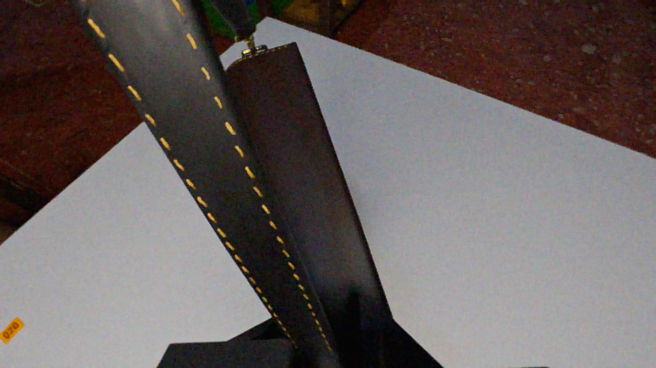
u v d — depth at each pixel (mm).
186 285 432
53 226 477
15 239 466
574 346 394
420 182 520
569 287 432
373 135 572
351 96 624
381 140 566
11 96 1628
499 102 618
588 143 566
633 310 416
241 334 91
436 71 1736
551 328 405
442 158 546
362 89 634
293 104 186
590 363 384
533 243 466
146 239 467
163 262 449
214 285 433
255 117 186
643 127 1536
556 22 1994
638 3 2135
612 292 429
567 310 417
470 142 565
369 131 577
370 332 101
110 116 1553
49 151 1438
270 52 200
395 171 532
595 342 396
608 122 1548
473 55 1812
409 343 95
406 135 573
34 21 1985
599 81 1708
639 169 536
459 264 449
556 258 454
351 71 663
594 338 399
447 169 534
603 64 1782
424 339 398
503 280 437
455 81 1694
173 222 481
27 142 1468
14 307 416
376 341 97
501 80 1702
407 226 480
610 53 1827
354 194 508
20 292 426
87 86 1668
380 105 611
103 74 1716
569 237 471
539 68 1755
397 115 598
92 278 437
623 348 392
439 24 1972
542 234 473
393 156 548
